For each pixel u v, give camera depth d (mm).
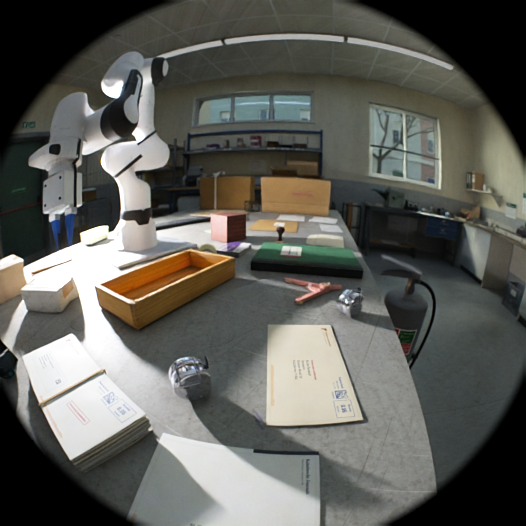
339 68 3073
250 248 914
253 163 4278
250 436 234
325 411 265
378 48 2090
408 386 290
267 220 1510
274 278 666
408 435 211
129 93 414
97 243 1000
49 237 3087
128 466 170
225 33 2138
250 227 1290
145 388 287
